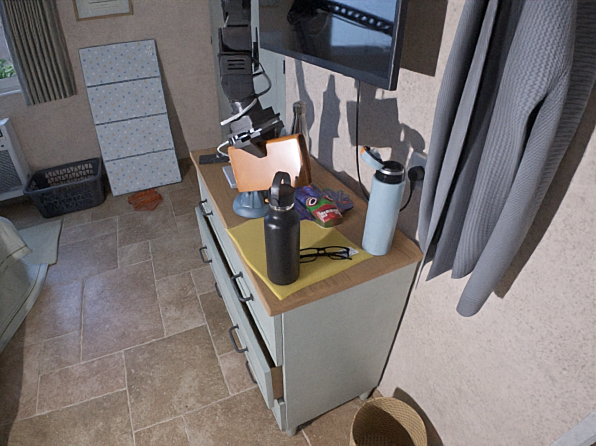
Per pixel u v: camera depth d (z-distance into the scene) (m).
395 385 1.144
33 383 1.252
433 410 0.962
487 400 0.745
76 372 1.325
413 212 0.850
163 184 2.716
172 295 1.740
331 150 1.158
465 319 0.764
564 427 0.557
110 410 1.202
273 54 1.491
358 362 1.028
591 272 0.474
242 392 1.312
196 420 1.203
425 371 0.959
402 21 0.537
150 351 1.449
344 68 0.715
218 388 1.322
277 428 1.194
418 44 0.687
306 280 0.729
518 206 0.431
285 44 0.944
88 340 1.470
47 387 1.247
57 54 2.034
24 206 2.442
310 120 1.245
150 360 1.410
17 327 1.478
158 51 2.443
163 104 2.533
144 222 2.291
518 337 0.632
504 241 0.471
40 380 1.269
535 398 0.614
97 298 1.693
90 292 1.725
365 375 1.118
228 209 0.961
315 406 1.075
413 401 1.057
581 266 0.488
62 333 1.487
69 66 2.194
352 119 0.994
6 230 1.579
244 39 0.590
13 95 2.094
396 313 0.958
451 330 0.818
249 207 0.914
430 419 0.987
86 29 2.120
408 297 0.957
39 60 2.015
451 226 0.544
